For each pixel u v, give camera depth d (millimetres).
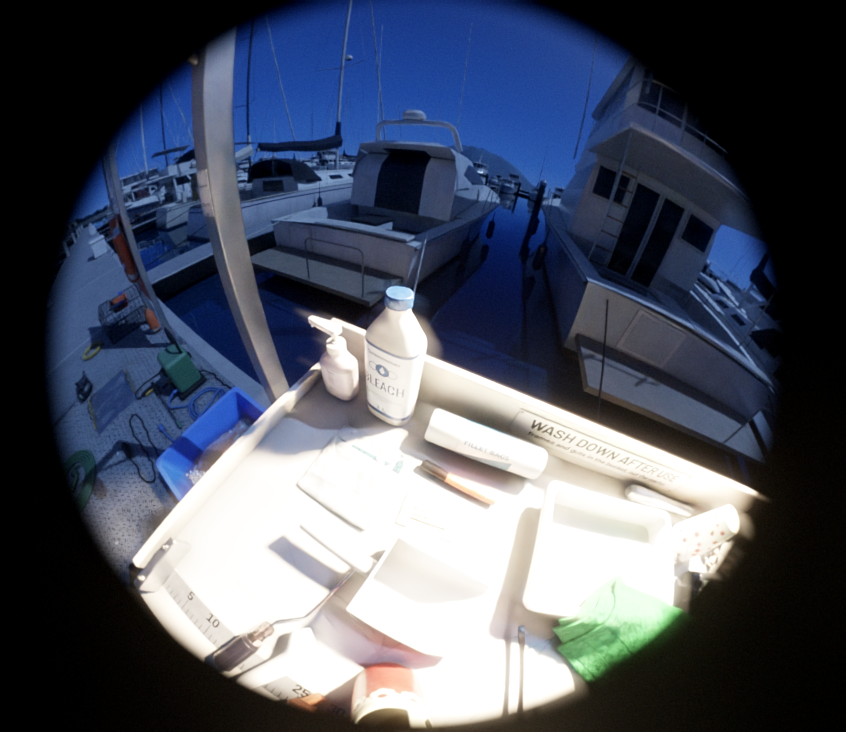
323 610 210
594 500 306
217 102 209
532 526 321
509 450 366
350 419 444
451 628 205
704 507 289
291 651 142
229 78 194
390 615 211
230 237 377
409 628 197
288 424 416
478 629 205
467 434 383
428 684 144
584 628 160
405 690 107
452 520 325
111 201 898
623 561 253
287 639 167
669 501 300
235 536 255
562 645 164
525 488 372
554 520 324
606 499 301
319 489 335
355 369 438
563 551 283
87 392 1001
